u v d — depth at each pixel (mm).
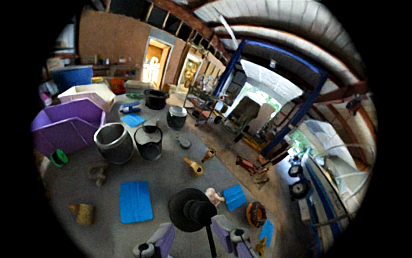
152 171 185
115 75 1207
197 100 2106
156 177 178
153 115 371
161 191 156
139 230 61
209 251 65
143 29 891
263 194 1066
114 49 785
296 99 3062
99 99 163
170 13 864
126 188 112
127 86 496
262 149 2252
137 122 281
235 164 1482
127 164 157
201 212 53
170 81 3021
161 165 213
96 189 62
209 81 4722
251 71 3644
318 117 2027
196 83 3978
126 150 141
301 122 3273
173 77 2969
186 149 302
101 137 105
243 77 5563
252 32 1390
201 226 67
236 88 6299
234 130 2361
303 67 1131
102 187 76
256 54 2514
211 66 3850
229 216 156
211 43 2666
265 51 1946
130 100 372
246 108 2221
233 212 169
